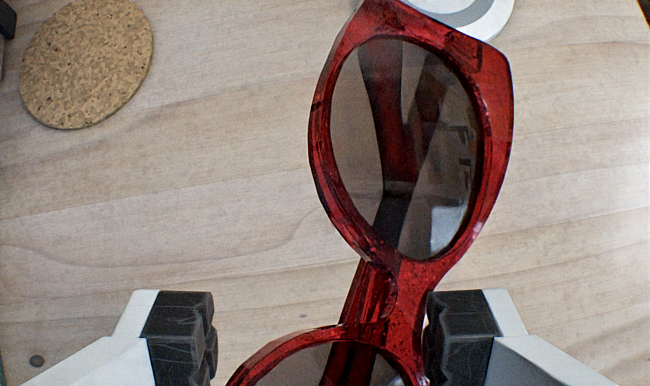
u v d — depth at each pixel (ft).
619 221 0.912
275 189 1.018
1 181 1.108
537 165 0.959
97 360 0.280
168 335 0.303
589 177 0.939
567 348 0.879
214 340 0.357
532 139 0.971
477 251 0.942
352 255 0.972
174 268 1.011
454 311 0.311
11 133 1.131
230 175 1.036
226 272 0.996
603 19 1.002
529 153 0.966
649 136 0.935
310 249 0.985
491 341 0.288
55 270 1.044
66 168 1.090
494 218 0.950
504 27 1.028
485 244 0.942
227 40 1.103
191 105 1.080
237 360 0.958
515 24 1.026
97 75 1.109
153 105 1.093
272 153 1.034
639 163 0.928
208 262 1.005
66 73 1.123
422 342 0.358
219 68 1.090
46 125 1.121
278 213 1.007
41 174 1.096
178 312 0.323
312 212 0.999
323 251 0.981
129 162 1.072
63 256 1.048
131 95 1.093
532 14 1.026
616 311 0.877
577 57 0.992
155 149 1.070
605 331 0.873
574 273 0.906
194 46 1.110
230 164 1.041
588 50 0.992
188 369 0.309
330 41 1.070
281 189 1.016
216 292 0.991
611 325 0.874
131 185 1.060
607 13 1.004
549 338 0.888
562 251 0.918
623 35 0.988
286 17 1.096
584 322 0.884
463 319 0.303
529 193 0.950
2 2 1.136
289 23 1.092
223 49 1.099
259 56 1.084
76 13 1.157
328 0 1.092
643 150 0.932
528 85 0.994
